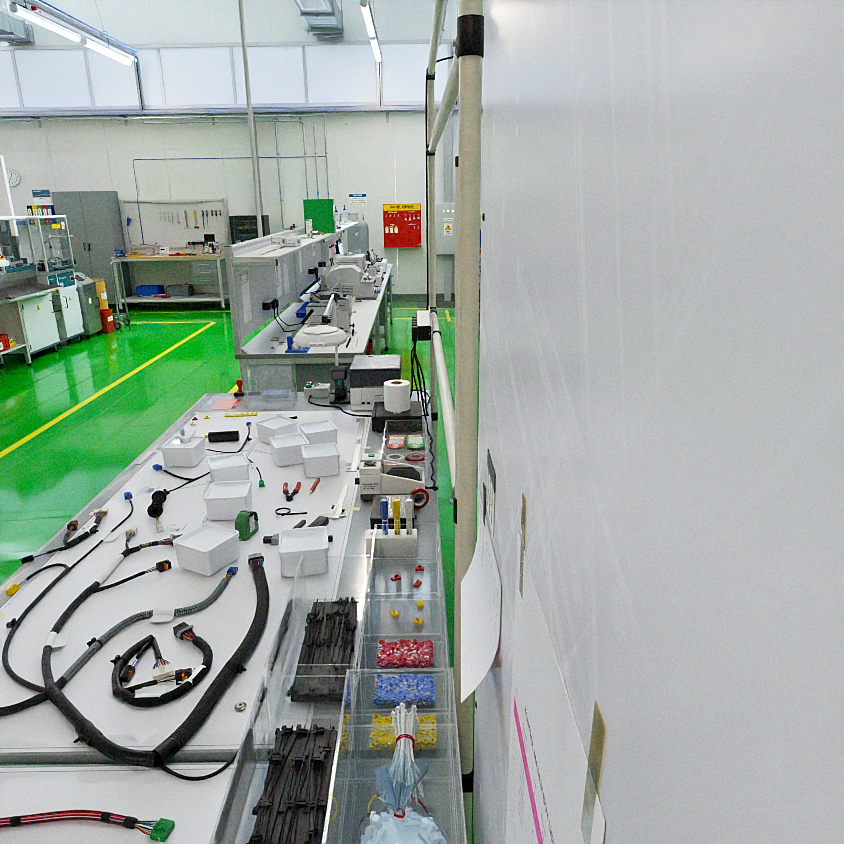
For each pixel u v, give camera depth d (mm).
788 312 129
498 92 563
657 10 196
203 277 11268
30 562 1675
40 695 1198
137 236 11730
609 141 246
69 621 1435
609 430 252
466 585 805
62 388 6747
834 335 115
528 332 431
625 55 226
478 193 847
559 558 346
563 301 327
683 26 177
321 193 11562
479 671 636
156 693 1208
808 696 125
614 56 238
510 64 492
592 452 277
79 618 1445
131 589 1550
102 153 11344
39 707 1192
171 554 1701
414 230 11749
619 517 241
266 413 2811
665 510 196
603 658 265
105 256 11458
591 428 278
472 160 830
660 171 195
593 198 269
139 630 1402
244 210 11644
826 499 118
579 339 296
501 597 598
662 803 202
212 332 9491
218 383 6841
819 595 121
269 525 1844
